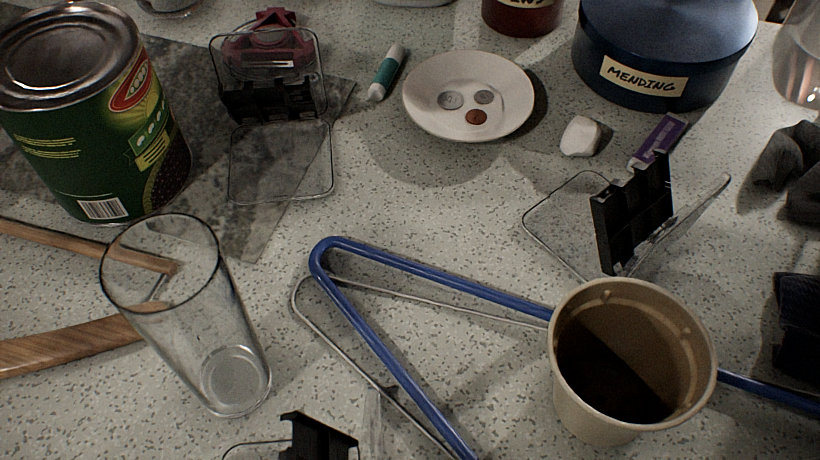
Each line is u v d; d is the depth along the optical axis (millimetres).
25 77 442
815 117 584
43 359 449
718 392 438
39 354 450
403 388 443
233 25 675
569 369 448
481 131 568
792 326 434
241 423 431
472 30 663
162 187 521
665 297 387
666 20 568
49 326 476
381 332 468
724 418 427
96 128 445
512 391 441
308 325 472
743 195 534
